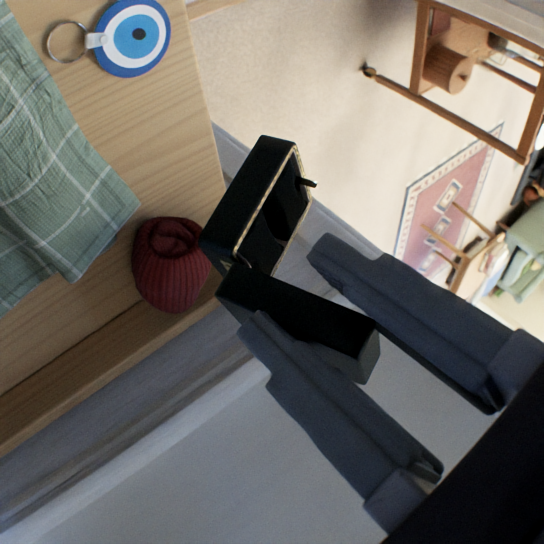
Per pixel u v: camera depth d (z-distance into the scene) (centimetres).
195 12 111.9
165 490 38.1
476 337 10.2
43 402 39.8
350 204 225.7
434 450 38.3
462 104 237.0
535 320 465.9
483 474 7.8
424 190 271.2
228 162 60.0
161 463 39.6
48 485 37.4
